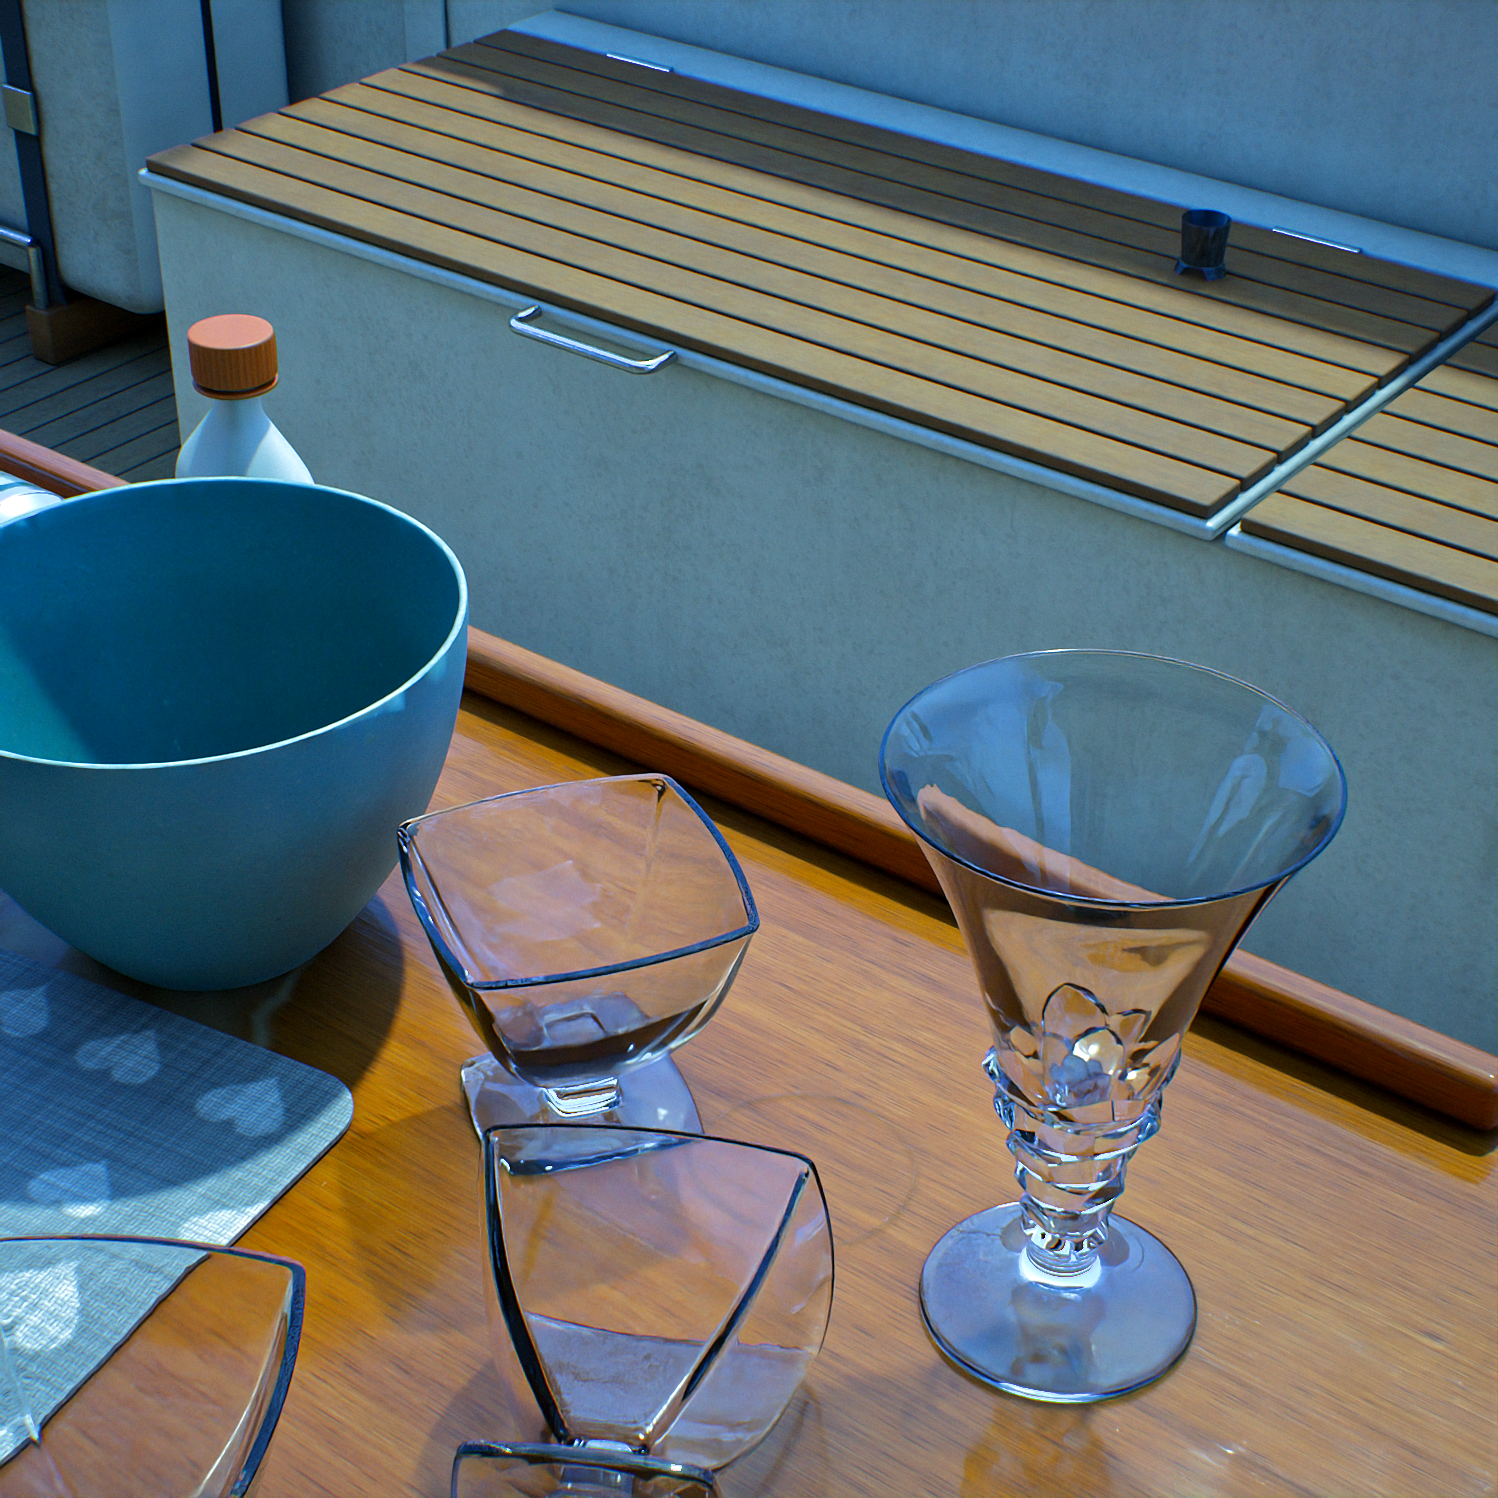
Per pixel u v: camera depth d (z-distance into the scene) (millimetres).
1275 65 2269
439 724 820
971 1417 712
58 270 2979
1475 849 1811
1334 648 1811
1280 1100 824
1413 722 1797
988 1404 716
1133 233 2228
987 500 1942
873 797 926
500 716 1009
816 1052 841
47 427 2887
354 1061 835
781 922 900
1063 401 1949
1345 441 1898
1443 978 1875
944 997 866
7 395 2954
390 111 2462
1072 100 2408
